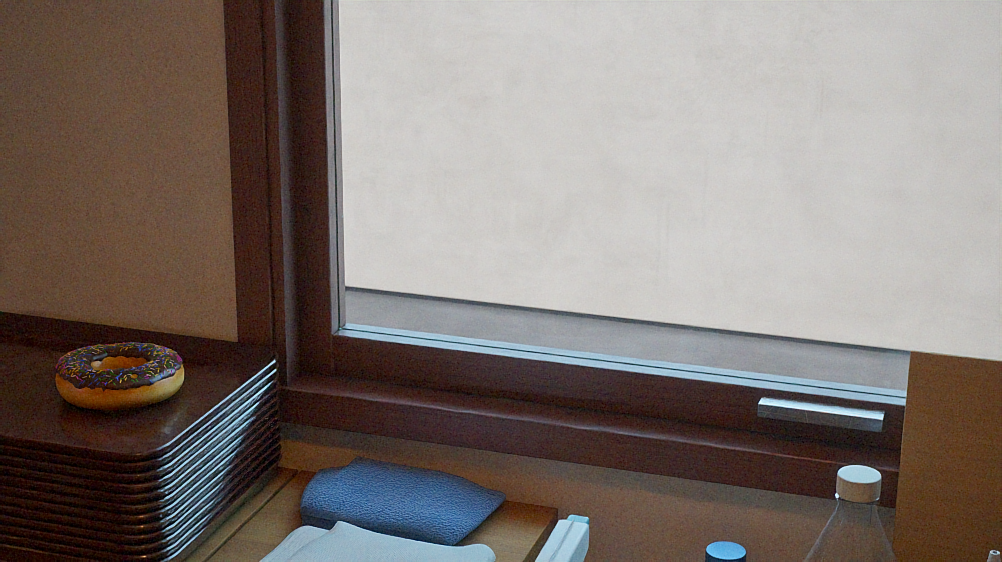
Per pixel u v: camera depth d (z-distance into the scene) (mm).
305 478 1523
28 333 1580
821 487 1398
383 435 1511
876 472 1284
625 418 1469
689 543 1464
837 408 1401
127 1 1474
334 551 1353
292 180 1493
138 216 1535
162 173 1514
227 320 1539
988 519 1356
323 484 1472
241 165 1474
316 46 1457
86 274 1570
